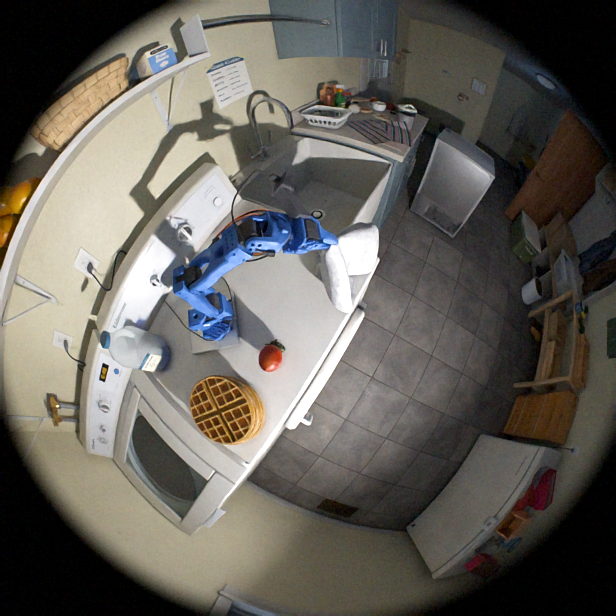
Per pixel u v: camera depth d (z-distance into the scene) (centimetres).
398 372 133.9
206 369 52.4
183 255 60.3
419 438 116.8
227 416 41.7
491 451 78.2
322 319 55.0
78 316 36.3
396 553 45.7
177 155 50.0
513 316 136.4
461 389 124.5
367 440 120.5
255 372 51.7
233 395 43.1
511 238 161.9
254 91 53.1
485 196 183.1
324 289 57.4
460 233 165.2
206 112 45.5
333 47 30.4
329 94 75.2
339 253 40.1
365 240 44.9
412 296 149.6
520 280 146.4
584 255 47.5
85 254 33.4
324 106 82.7
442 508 71.7
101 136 15.6
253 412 42.4
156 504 32.2
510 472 43.1
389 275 155.6
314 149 94.7
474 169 91.9
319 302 56.4
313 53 36.1
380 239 165.6
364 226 45.0
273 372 51.6
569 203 59.5
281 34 24.2
